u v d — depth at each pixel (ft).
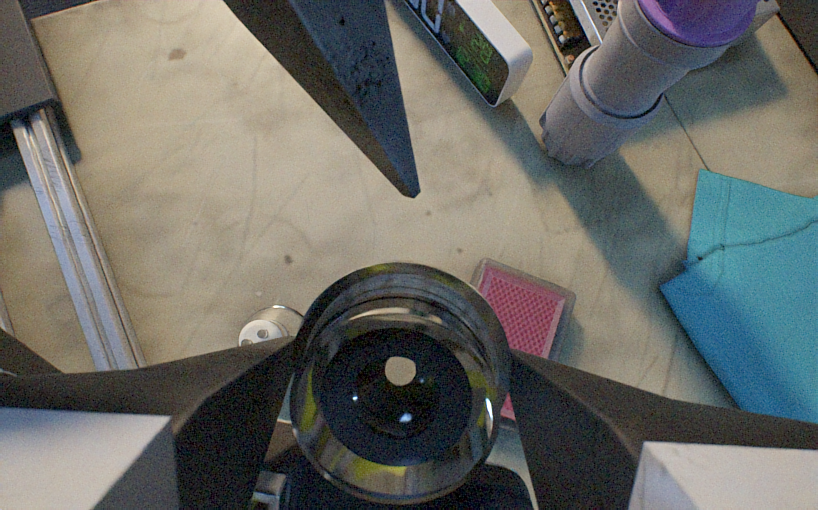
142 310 0.955
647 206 1.076
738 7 0.594
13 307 0.942
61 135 1.023
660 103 0.870
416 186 0.335
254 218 1.015
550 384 0.259
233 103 1.076
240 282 0.980
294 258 0.999
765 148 1.130
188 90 1.077
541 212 1.057
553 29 1.134
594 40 1.044
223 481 0.214
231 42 1.113
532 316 0.943
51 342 0.931
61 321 0.941
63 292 0.955
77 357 0.927
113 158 1.028
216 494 0.206
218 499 0.208
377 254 1.012
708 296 0.996
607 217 1.064
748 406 0.940
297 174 1.044
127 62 1.084
